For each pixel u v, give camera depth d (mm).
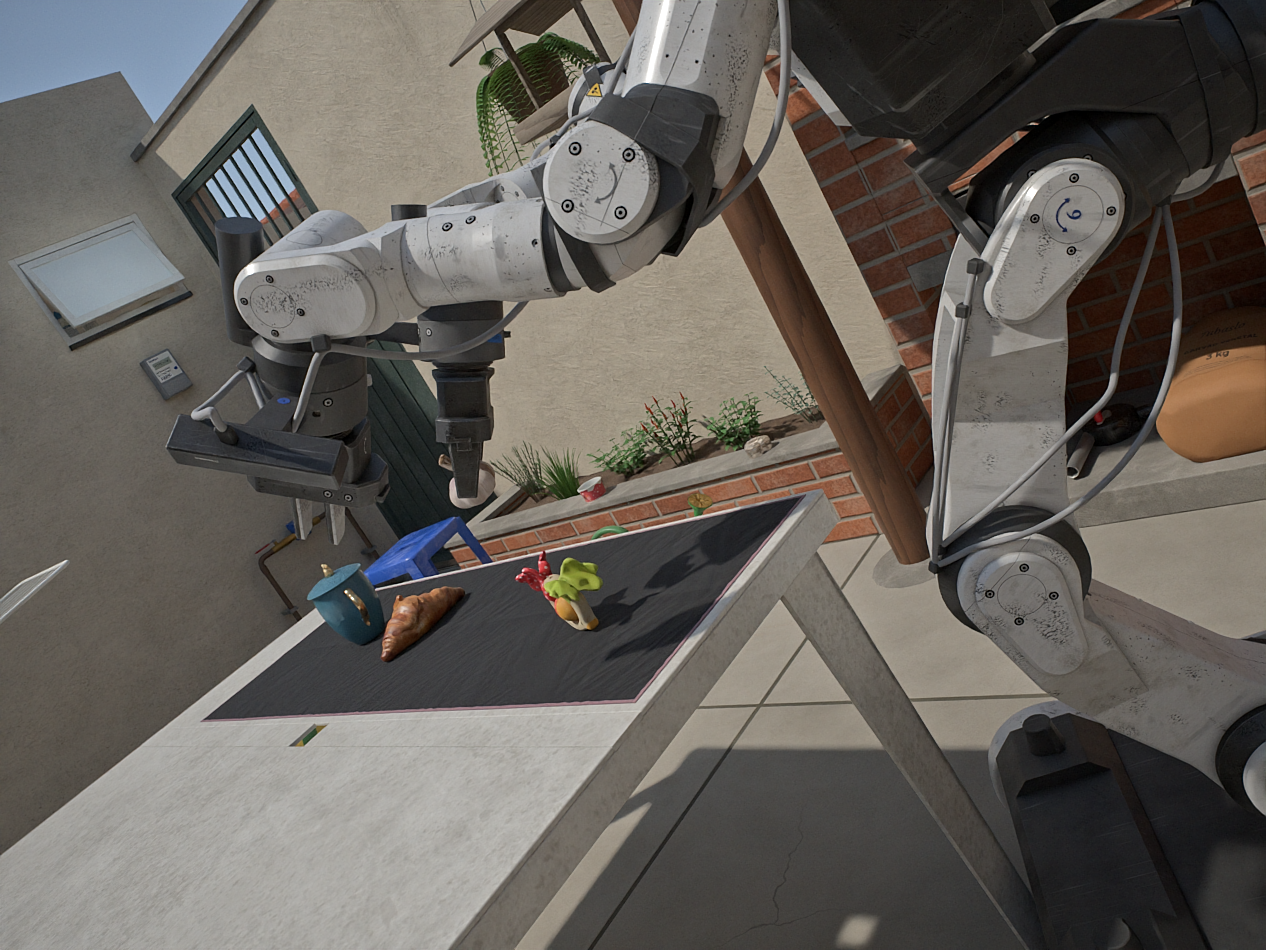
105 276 4271
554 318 3541
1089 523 2139
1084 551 955
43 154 4231
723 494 2891
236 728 1473
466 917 717
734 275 3017
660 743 868
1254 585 1708
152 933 976
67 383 4123
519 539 3584
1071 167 814
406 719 1139
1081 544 954
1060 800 1240
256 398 782
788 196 2779
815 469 2651
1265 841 1072
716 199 725
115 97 4487
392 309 724
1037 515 951
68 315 4103
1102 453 2231
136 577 4163
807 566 1107
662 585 1093
